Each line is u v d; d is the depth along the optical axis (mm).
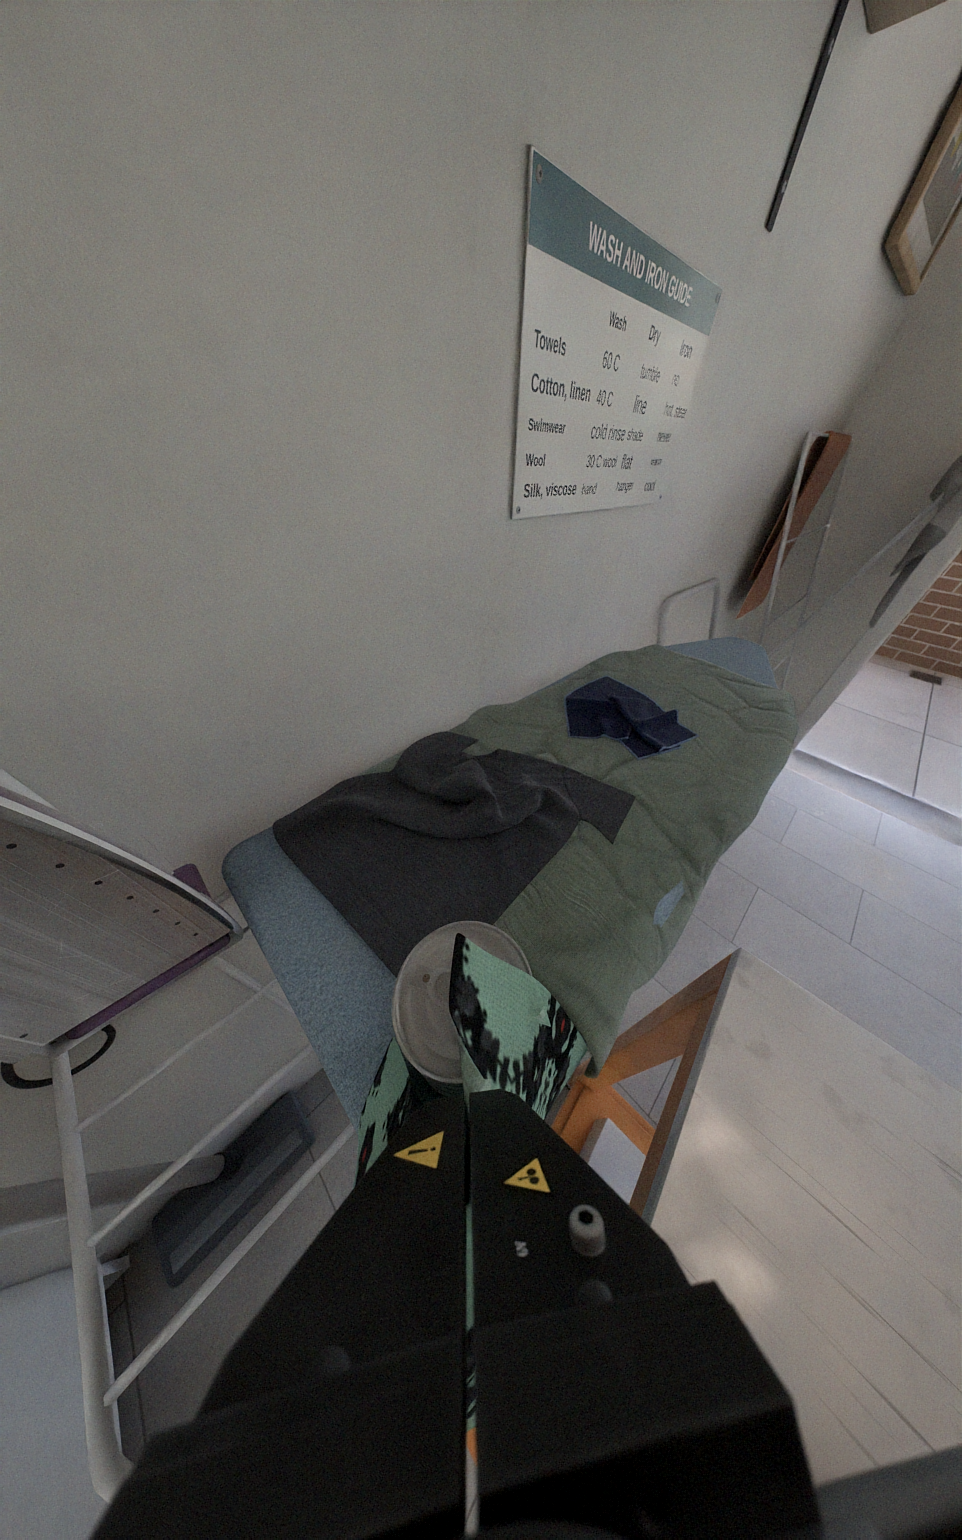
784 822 1637
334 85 225
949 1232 218
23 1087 372
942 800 1815
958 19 607
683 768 499
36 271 191
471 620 509
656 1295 50
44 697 264
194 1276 703
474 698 603
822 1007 297
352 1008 273
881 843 1585
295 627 353
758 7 378
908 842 1599
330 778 477
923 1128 249
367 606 393
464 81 261
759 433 848
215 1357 649
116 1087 496
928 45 587
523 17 267
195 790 366
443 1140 92
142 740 315
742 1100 252
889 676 2824
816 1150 237
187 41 191
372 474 334
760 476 984
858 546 1393
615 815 425
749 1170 228
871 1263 207
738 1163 230
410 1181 80
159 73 190
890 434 1234
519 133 293
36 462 216
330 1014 270
